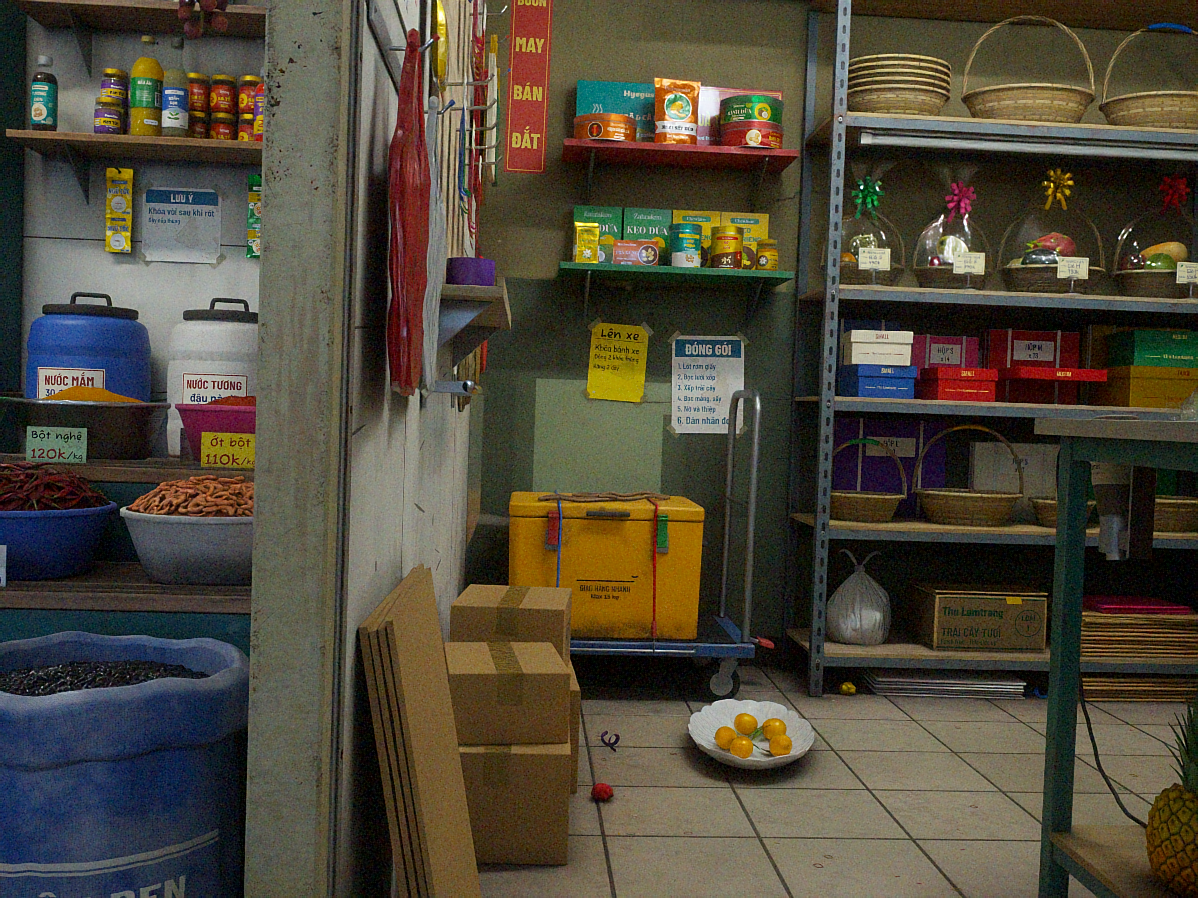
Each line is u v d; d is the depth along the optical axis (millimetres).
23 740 1143
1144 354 3564
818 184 3812
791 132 3801
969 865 2187
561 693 2169
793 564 3839
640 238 3727
